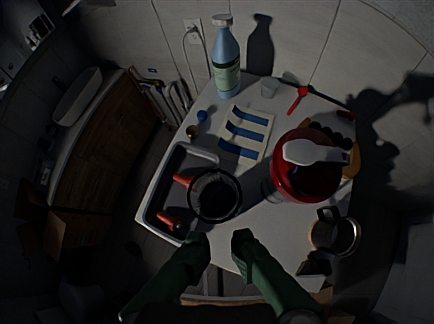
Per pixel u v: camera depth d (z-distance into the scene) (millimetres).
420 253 432
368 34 210
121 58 728
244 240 110
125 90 917
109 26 484
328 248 231
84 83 778
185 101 870
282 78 526
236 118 452
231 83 422
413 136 336
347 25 230
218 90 458
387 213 954
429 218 487
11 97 290
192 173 406
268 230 342
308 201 166
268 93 481
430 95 170
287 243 325
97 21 447
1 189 287
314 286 271
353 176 341
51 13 274
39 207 632
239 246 106
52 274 656
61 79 638
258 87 493
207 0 328
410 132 338
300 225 337
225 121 452
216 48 326
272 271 75
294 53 406
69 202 692
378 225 937
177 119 1293
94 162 858
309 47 360
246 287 937
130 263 1048
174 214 372
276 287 60
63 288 537
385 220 935
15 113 358
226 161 412
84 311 518
